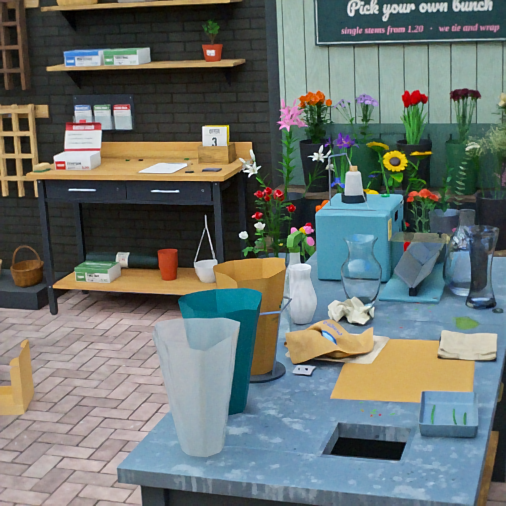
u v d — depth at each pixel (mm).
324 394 2666
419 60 5767
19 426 4729
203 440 2433
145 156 6397
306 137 6086
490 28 5565
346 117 5981
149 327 6013
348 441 2702
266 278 2674
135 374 5299
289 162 5726
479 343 2909
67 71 6255
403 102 5648
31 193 6746
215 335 2469
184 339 5782
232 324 2461
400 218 3784
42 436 4609
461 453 2300
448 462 2261
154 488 2336
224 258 5886
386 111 5902
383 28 5739
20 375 4817
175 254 6195
